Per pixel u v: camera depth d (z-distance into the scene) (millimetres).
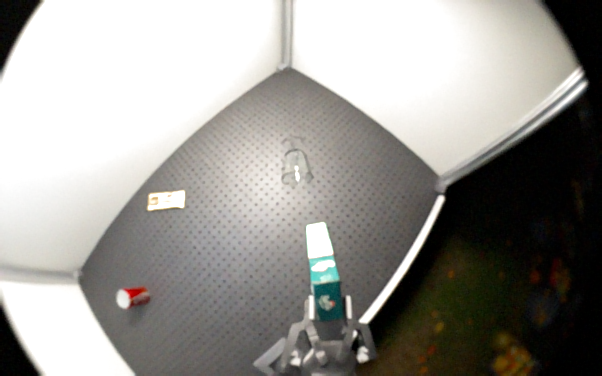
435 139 602
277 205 648
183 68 490
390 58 505
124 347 434
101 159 433
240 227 622
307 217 638
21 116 130
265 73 813
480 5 179
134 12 242
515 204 1400
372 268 586
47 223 308
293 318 532
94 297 487
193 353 470
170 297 532
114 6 190
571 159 1793
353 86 718
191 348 476
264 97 799
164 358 447
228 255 591
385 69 553
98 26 194
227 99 757
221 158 700
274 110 775
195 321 512
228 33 511
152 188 656
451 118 491
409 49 433
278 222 631
